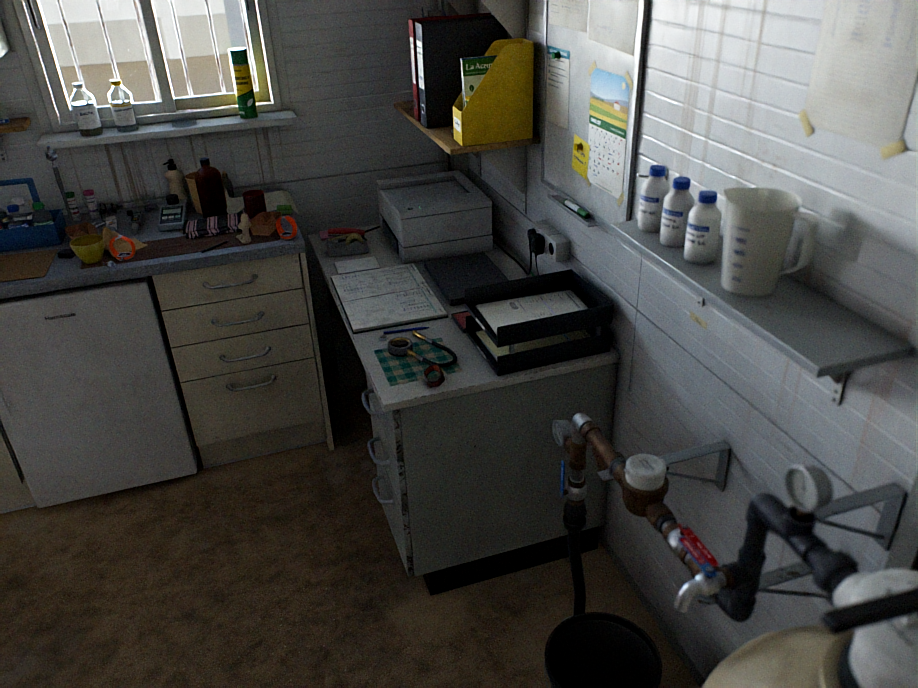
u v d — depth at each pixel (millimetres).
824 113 1292
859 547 1414
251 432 2904
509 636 2259
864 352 1196
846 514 1427
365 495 2818
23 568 2566
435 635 2271
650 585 2273
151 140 2850
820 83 1288
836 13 1231
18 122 2623
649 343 2001
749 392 1634
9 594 2471
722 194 1594
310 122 3000
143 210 2899
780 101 1386
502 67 2271
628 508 1570
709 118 1588
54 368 2530
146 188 2924
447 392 2036
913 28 1108
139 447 2765
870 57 1186
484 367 2131
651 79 1763
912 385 1228
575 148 2132
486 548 2379
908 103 1138
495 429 2161
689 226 1483
